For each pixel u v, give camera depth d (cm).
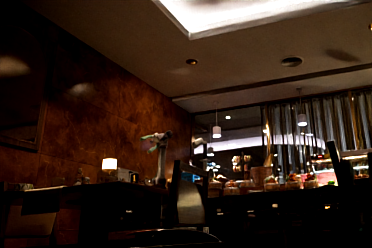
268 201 410.5
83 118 343.7
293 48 396.6
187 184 208.0
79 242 314.4
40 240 280.5
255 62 422.9
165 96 500.5
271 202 409.2
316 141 517.6
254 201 415.0
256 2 353.4
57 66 322.2
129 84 423.2
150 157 443.2
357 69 454.0
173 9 356.1
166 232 144.7
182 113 542.4
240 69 438.0
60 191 177.0
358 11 337.1
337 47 400.4
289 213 399.9
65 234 304.1
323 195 395.7
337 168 168.9
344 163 171.5
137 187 182.5
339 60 431.0
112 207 256.4
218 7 357.4
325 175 469.0
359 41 390.7
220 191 456.6
